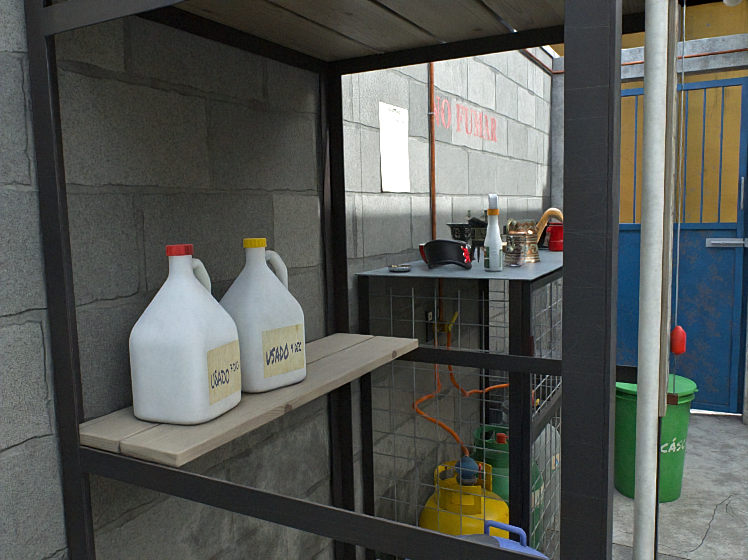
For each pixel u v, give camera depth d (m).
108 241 1.095
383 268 1.992
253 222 1.442
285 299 1.219
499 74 3.061
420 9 1.250
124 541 1.144
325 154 1.675
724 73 4.881
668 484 2.788
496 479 2.212
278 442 1.553
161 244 1.201
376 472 2.027
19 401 0.960
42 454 0.996
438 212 2.424
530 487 1.697
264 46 1.434
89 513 1.059
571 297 0.599
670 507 2.760
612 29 0.556
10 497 0.951
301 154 1.603
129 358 1.142
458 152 2.596
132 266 1.142
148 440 0.949
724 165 4.951
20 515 0.966
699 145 5.018
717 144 4.958
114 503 1.122
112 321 1.107
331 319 1.727
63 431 1.004
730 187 4.948
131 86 1.127
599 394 0.596
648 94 0.629
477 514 1.905
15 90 0.939
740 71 4.829
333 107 1.678
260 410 1.079
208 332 1.015
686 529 2.570
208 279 1.116
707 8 4.887
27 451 0.974
